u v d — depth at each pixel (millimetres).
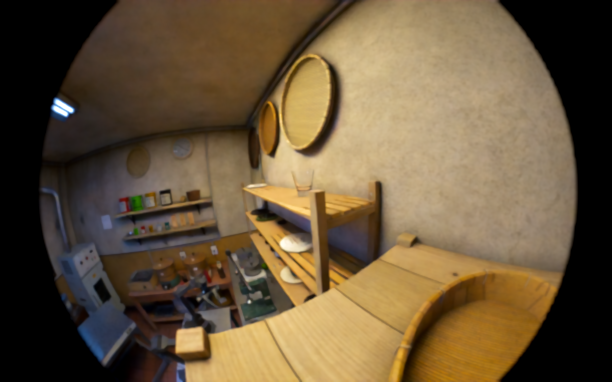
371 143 458
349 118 515
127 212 1096
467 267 191
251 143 1905
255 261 1521
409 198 375
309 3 346
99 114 375
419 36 211
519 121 87
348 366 99
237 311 1741
